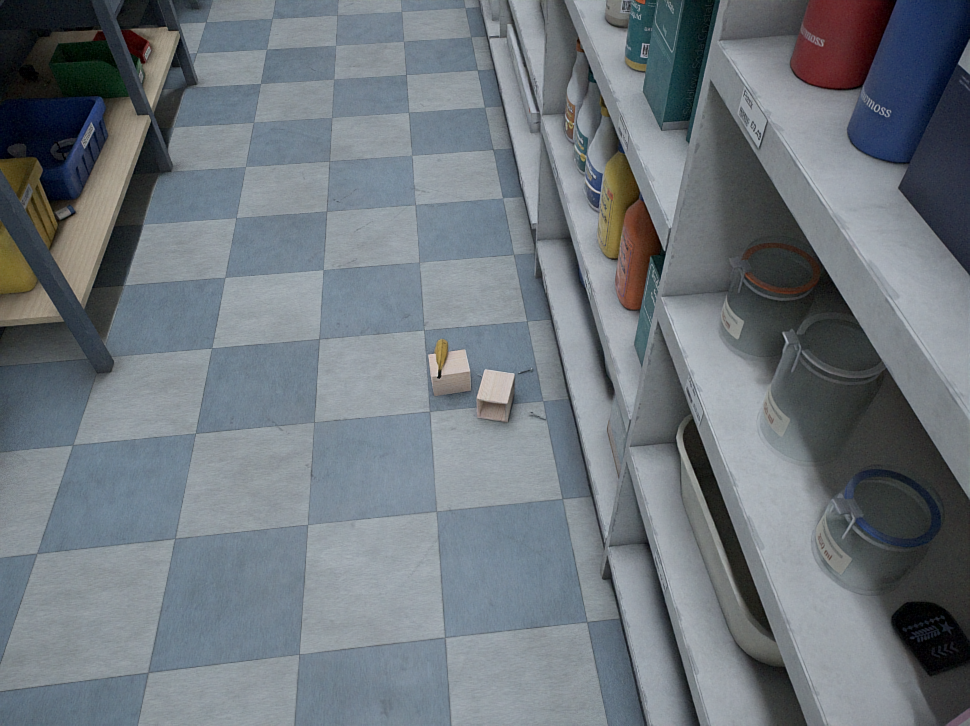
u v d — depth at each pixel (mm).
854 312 553
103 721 1483
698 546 1158
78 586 1669
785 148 636
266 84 3133
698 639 1064
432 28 3452
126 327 2201
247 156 2783
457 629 1588
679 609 1093
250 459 1884
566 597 1631
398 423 1951
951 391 458
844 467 836
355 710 1485
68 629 1606
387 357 2106
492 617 1604
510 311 2221
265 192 2633
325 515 1774
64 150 2409
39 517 1786
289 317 2218
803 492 816
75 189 2228
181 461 1884
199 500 1808
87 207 2218
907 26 553
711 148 856
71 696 1516
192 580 1672
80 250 2088
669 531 1176
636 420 1230
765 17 751
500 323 2188
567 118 1791
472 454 1883
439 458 1876
